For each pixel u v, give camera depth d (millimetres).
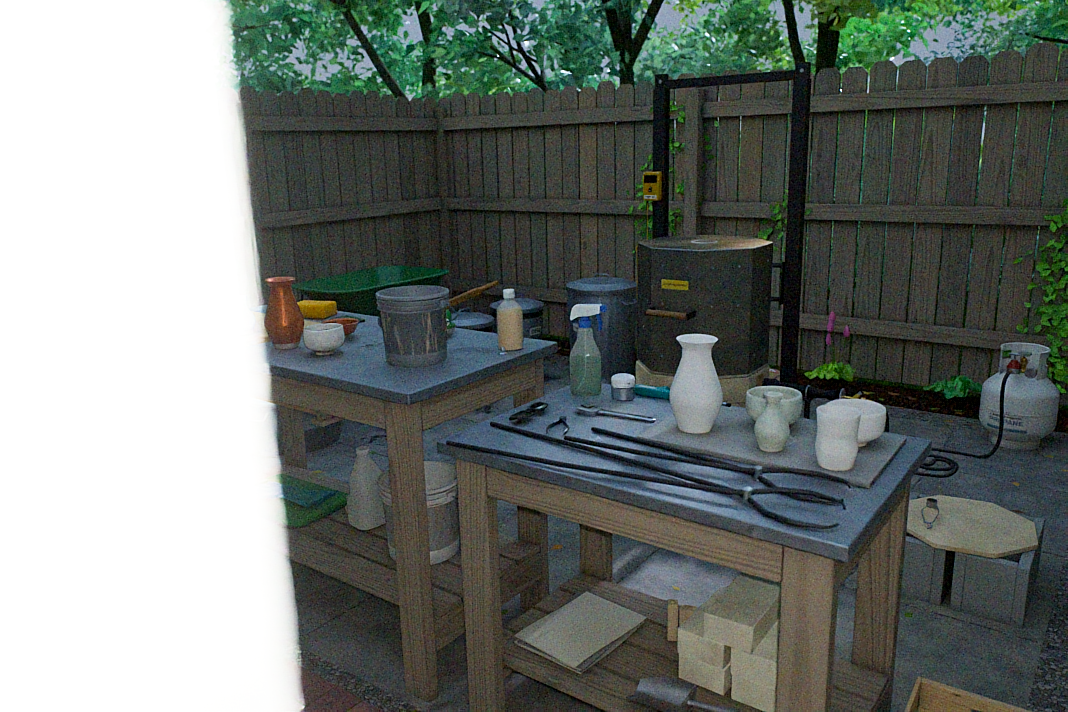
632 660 1983
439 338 2154
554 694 2172
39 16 111
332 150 5631
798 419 1921
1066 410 4290
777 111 4777
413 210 6254
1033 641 2340
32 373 116
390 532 2397
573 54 11118
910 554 2549
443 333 2168
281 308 2335
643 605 2218
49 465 119
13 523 116
